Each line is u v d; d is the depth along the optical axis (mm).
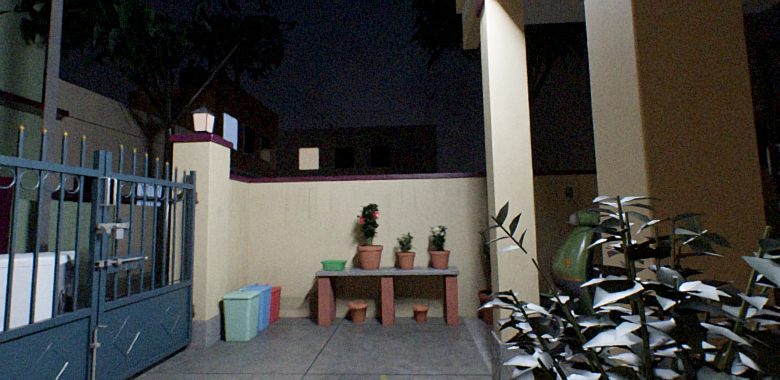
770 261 240
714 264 816
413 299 4183
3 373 1770
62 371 2059
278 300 4150
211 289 3374
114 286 2437
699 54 860
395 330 3668
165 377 2659
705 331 219
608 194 1010
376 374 2641
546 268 4126
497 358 2365
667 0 876
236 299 3429
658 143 847
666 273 253
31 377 1895
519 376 300
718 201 828
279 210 4370
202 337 3251
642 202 861
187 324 3210
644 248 352
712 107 847
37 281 2132
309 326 3863
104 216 2352
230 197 3969
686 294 231
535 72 5879
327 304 3901
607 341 261
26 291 2107
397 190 4307
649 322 261
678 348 239
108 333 2382
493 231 2461
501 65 2472
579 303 2751
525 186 2389
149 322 2752
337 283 4251
